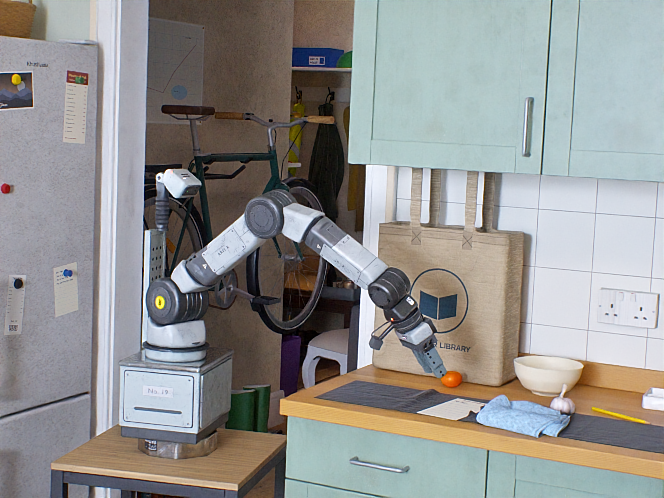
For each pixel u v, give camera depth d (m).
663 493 2.451
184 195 3.003
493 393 2.950
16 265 3.403
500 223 3.170
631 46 2.674
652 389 2.950
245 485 2.815
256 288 5.163
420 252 3.078
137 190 3.832
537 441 2.526
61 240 3.567
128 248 3.816
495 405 2.652
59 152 3.524
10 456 3.450
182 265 2.876
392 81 2.943
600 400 2.923
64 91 3.521
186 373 2.863
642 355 3.027
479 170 2.851
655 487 2.457
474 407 2.787
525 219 3.138
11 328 3.406
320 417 2.757
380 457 2.738
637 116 2.681
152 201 4.436
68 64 3.526
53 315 3.564
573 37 2.724
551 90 2.757
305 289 7.476
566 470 2.540
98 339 3.796
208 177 4.919
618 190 3.022
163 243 3.103
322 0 7.647
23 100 3.369
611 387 3.058
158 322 2.917
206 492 2.774
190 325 2.937
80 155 3.610
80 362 3.696
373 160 2.975
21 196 3.397
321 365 7.627
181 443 2.924
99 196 3.749
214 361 2.951
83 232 3.655
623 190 3.016
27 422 3.503
